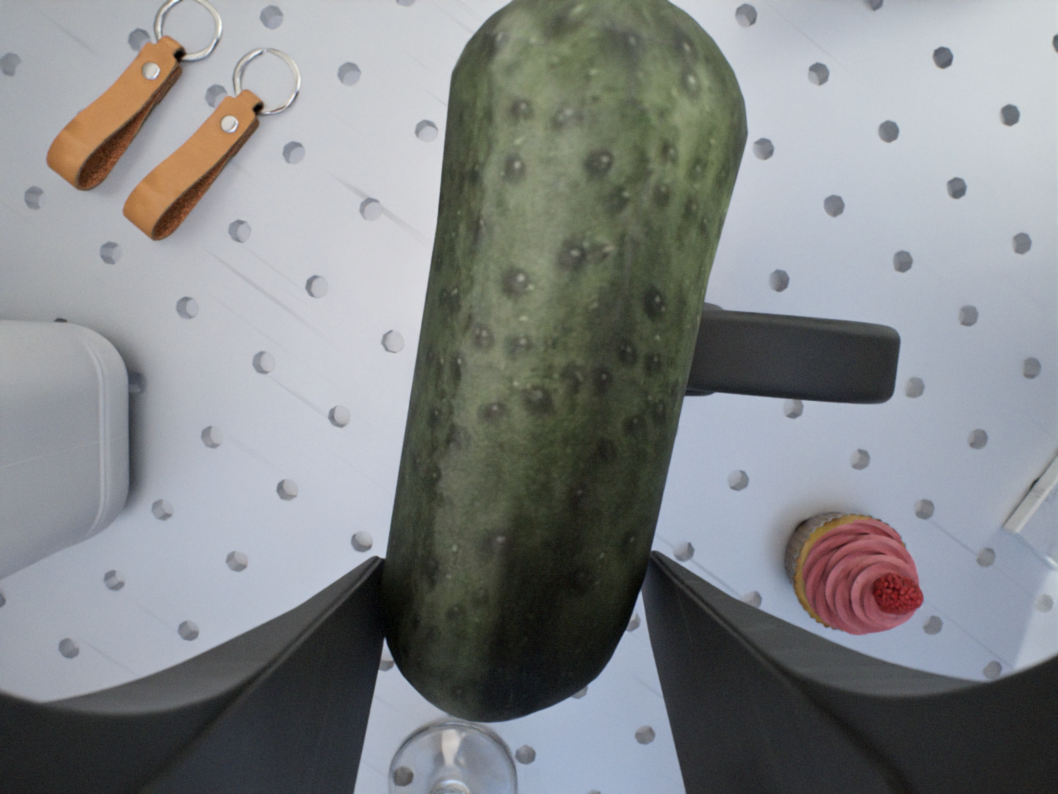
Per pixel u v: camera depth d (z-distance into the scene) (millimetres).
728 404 380
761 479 385
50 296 363
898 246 374
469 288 110
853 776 60
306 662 92
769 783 80
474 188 108
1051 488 378
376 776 395
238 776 71
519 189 105
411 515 120
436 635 118
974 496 389
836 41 362
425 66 358
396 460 377
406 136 361
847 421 383
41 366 287
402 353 372
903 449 385
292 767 87
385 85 358
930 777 51
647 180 106
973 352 381
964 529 391
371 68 357
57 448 299
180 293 365
